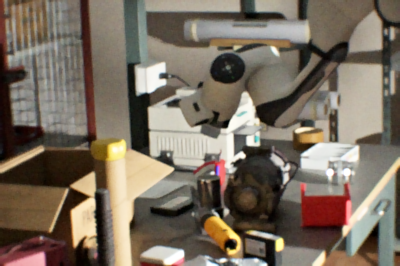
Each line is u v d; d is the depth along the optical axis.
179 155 2.688
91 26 4.995
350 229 2.332
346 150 2.674
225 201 2.162
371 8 1.912
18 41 3.990
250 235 1.951
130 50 2.924
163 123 2.684
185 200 2.342
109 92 5.041
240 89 2.049
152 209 2.299
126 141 5.069
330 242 2.055
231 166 2.673
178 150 2.685
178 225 2.207
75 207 1.928
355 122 4.591
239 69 2.019
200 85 2.142
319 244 2.046
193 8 4.765
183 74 4.864
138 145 2.986
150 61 2.972
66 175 2.241
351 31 1.962
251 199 2.140
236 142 2.684
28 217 1.876
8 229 1.972
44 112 4.876
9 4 4.003
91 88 4.301
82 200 1.956
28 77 4.720
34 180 2.209
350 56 4.529
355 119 4.588
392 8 1.788
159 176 2.086
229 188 2.170
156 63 2.969
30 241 1.792
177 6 4.794
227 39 4.254
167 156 2.695
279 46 4.173
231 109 2.122
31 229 1.854
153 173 2.091
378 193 2.585
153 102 4.961
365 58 4.504
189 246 2.067
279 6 4.602
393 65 3.990
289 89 2.027
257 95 2.063
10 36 3.706
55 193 1.902
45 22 4.219
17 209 1.896
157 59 4.899
